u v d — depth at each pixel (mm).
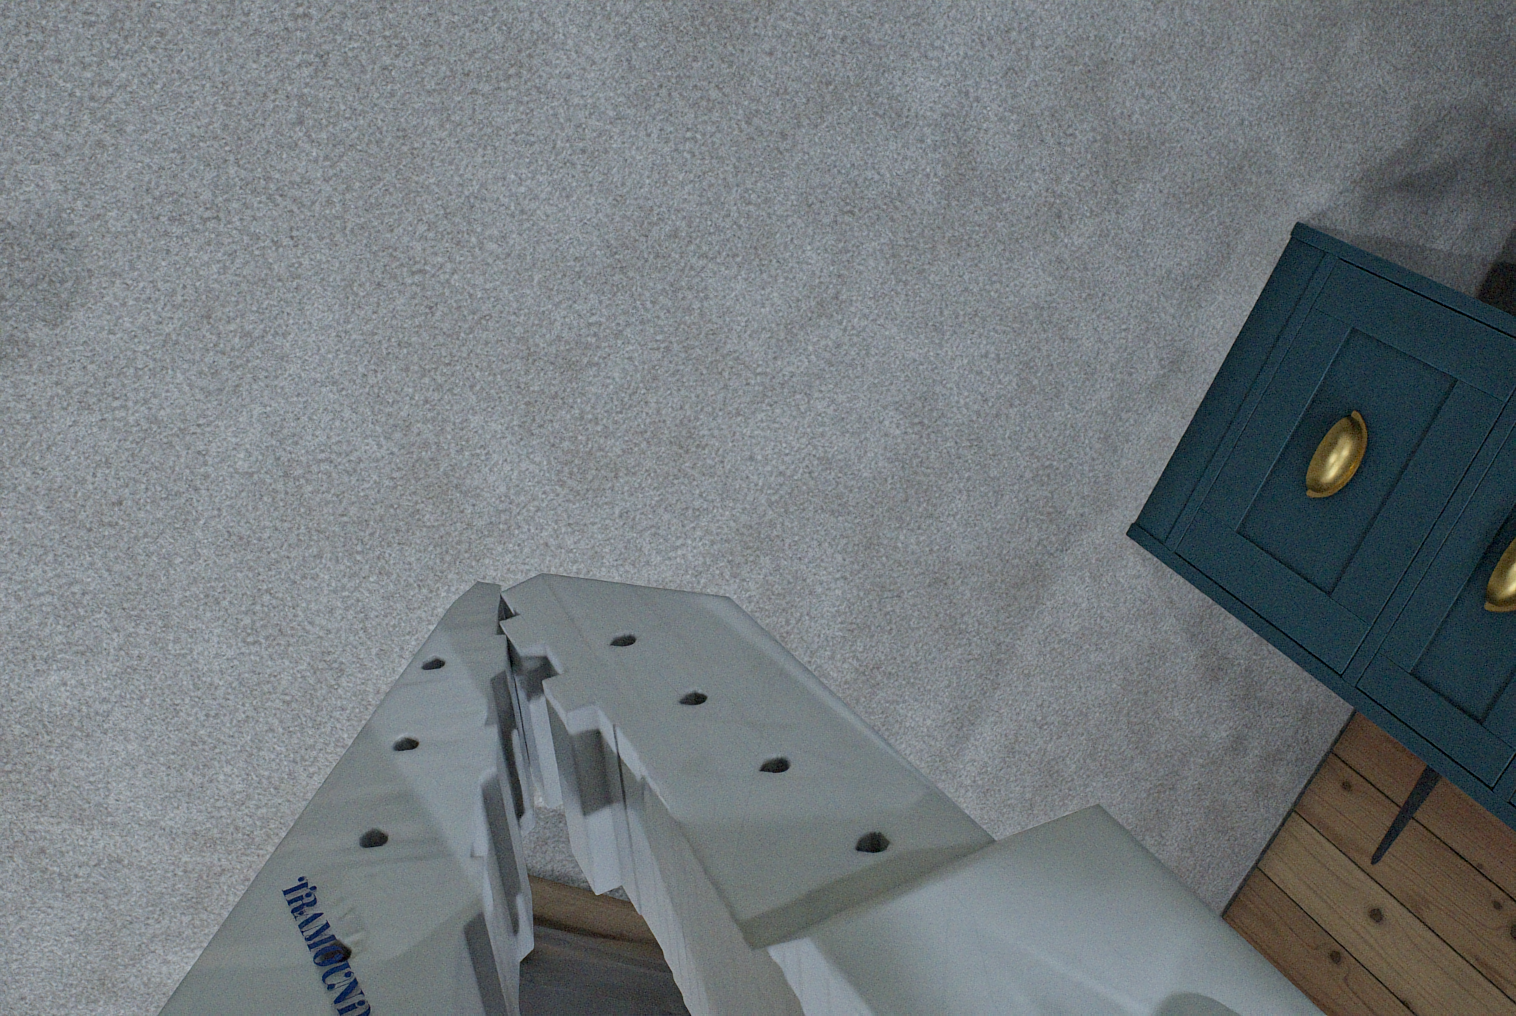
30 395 1064
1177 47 1392
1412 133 1599
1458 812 1945
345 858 86
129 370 1091
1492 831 1898
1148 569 1748
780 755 91
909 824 84
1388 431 1439
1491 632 1304
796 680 99
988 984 61
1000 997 61
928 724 1701
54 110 979
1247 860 2200
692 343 1308
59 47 961
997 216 1393
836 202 1305
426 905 82
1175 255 1522
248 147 1053
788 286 1325
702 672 101
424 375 1206
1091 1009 60
